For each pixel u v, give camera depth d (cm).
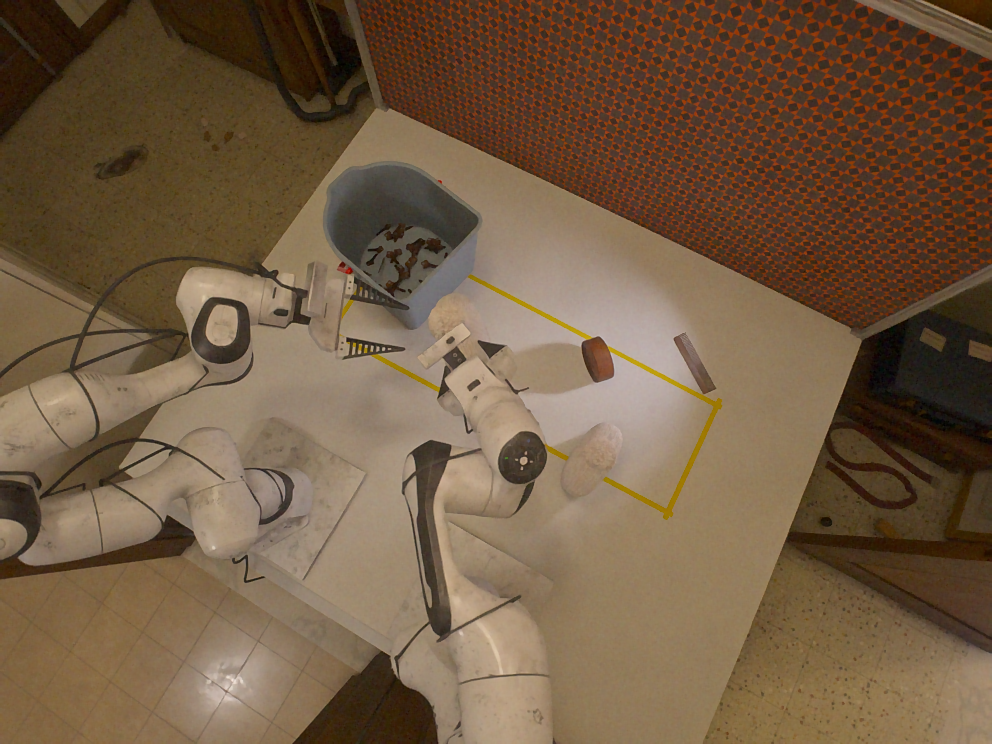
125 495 84.7
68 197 236.0
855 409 196.8
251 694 184.6
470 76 131.2
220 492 93.6
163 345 153.9
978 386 176.8
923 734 180.5
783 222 121.7
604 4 96.2
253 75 252.8
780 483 132.4
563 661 122.2
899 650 187.6
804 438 135.3
